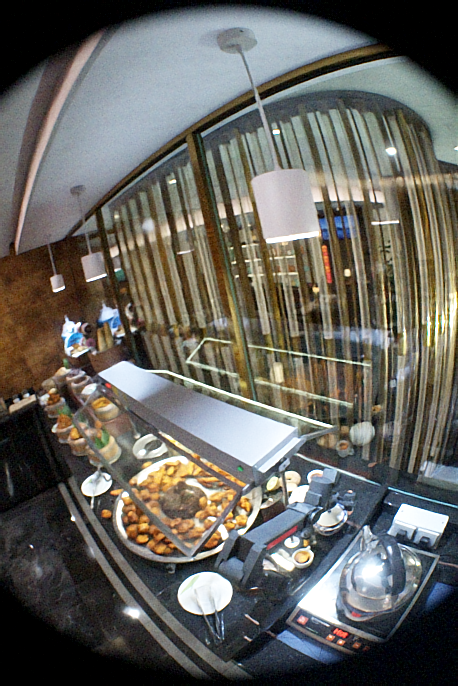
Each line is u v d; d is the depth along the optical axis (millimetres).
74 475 1419
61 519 2175
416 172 928
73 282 3031
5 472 2243
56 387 2793
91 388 1950
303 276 1191
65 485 2669
